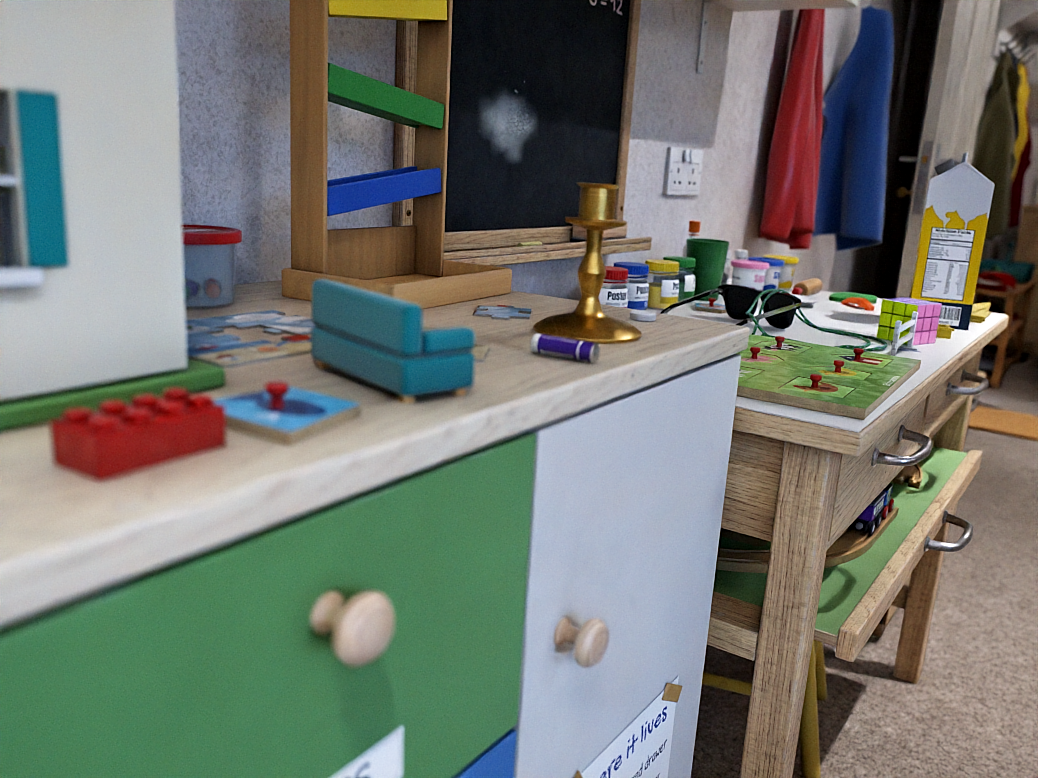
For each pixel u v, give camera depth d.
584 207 0.717
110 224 0.448
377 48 1.024
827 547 0.930
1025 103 4.715
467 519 0.510
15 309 0.418
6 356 0.419
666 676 0.824
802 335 1.274
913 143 3.272
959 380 1.461
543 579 0.597
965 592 2.168
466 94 1.152
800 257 2.435
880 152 2.345
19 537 0.313
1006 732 1.620
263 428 0.432
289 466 0.398
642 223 1.639
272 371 0.561
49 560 0.305
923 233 1.399
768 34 1.962
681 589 0.815
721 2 1.700
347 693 0.451
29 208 0.413
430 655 0.505
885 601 1.030
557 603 0.620
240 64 0.880
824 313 1.488
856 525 1.181
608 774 0.750
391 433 0.453
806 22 1.944
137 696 0.347
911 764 1.515
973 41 2.768
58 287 0.433
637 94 1.536
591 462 0.623
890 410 0.897
